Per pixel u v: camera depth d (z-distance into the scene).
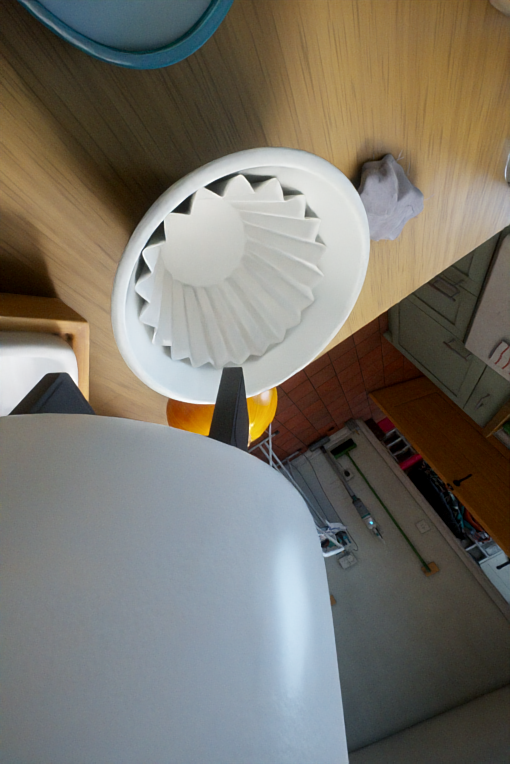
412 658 2.281
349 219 0.105
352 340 1.967
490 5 0.135
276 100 0.129
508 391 1.202
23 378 0.153
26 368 0.149
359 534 2.760
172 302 0.152
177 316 0.149
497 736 1.670
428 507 2.603
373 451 2.991
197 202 0.137
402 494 2.735
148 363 0.119
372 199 0.167
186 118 0.121
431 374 1.764
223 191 0.097
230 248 0.160
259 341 0.162
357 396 2.722
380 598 2.509
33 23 0.090
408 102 0.152
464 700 2.083
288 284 0.154
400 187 0.171
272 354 0.162
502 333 0.992
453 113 0.166
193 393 0.140
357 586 2.611
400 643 2.344
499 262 0.831
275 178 0.096
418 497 2.657
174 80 0.111
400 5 0.122
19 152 0.109
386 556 2.604
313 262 0.131
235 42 0.111
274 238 0.143
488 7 0.136
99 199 0.129
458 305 1.159
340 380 2.333
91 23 0.080
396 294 0.273
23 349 0.115
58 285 0.148
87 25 0.080
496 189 0.225
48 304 0.138
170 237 0.143
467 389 1.491
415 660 2.269
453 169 0.195
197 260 0.157
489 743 1.654
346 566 2.676
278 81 0.124
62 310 0.135
